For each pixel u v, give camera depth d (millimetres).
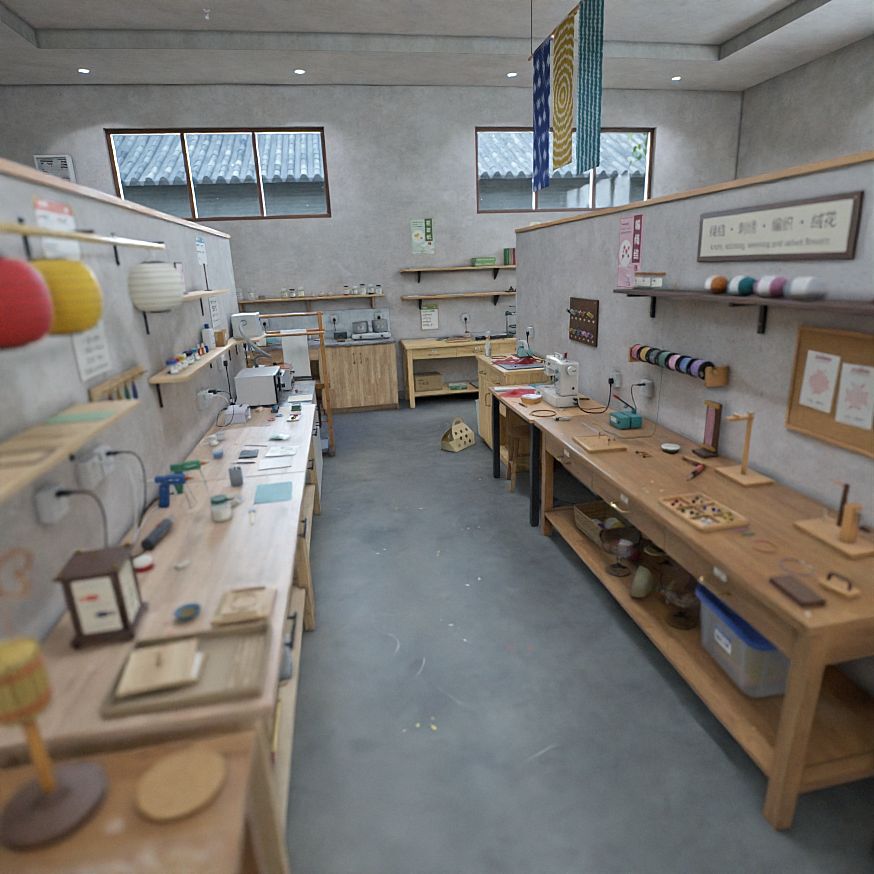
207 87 6229
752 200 2386
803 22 5058
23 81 5736
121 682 1250
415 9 4902
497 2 4829
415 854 1690
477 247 7248
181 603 1601
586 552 3075
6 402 1399
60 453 1269
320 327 5194
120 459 2070
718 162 7499
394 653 2591
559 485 4461
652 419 3347
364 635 2727
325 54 5443
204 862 905
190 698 1206
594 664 2467
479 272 7341
